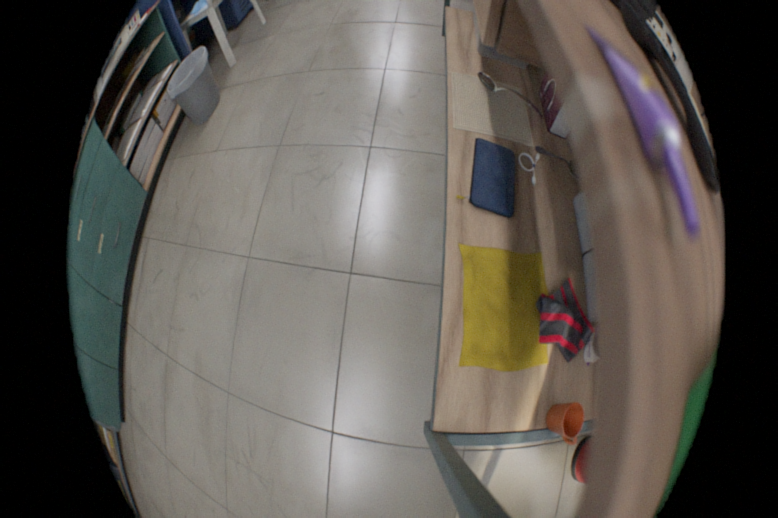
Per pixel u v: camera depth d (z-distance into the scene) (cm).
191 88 87.9
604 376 5.1
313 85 109.3
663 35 14.7
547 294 62.5
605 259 5.7
